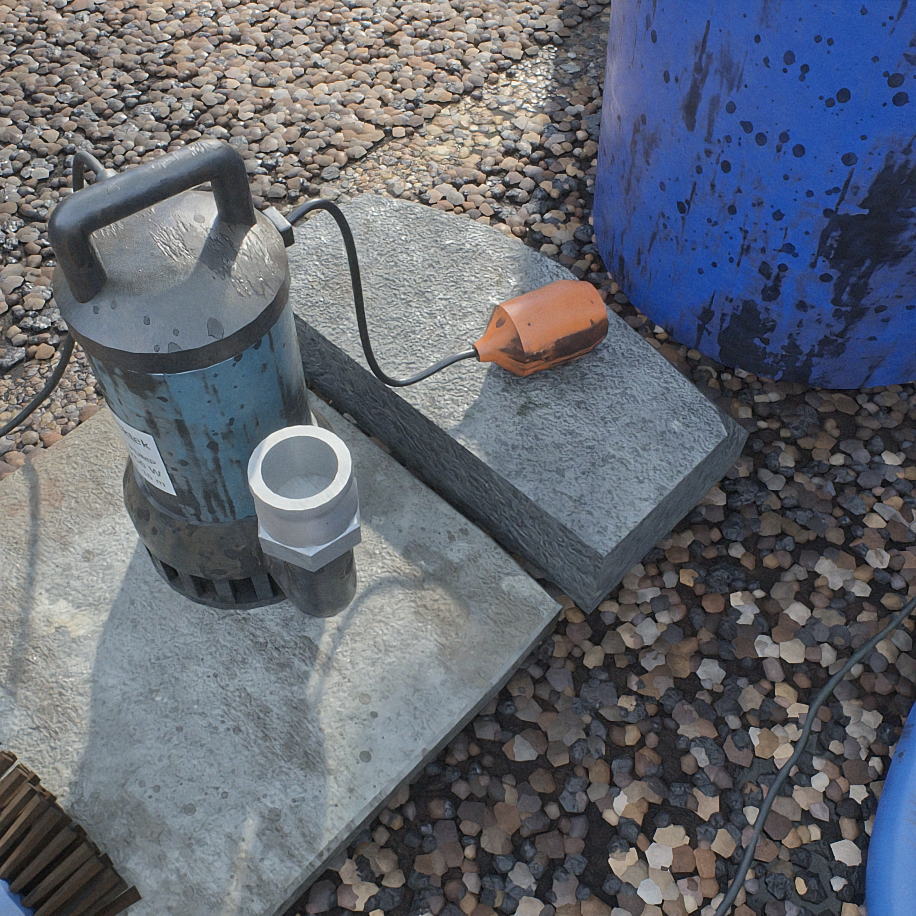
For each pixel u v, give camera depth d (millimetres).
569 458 797
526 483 783
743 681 790
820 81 705
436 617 781
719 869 710
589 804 739
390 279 910
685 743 761
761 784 746
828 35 678
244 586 784
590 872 712
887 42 663
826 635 815
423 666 758
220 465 656
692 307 948
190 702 741
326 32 1291
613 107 922
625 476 788
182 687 747
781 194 793
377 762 716
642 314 1019
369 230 947
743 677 795
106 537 821
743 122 767
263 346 601
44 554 810
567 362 855
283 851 681
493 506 831
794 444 930
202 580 787
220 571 733
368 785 706
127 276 567
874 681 791
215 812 695
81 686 747
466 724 762
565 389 838
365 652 764
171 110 1205
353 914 695
